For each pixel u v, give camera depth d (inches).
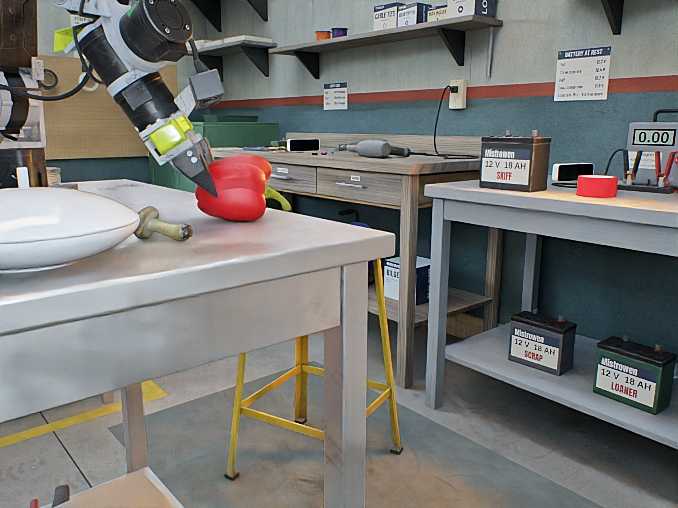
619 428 73.78
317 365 92.68
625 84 77.59
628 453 68.16
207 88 22.89
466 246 101.82
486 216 67.62
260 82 144.32
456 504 58.87
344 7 117.39
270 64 139.97
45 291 15.10
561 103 84.83
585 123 82.50
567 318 88.78
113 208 17.86
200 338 19.30
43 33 135.60
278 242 21.38
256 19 141.92
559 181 76.97
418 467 65.20
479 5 86.95
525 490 61.17
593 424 74.74
